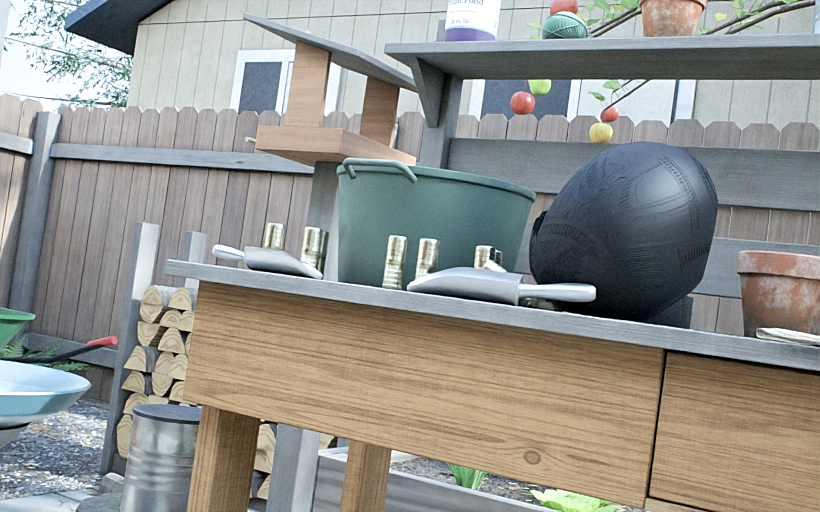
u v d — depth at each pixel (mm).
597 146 1551
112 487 3337
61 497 3261
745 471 870
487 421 1005
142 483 1588
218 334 1205
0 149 5533
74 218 5566
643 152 1089
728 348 859
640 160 1076
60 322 5539
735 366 884
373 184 1297
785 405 858
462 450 1017
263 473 3348
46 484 3399
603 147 1545
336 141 1882
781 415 859
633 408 928
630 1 2449
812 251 1370
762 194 1412
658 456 911
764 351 843
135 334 3704
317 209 2032
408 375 1059
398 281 1210
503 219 1309
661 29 1397
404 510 2131
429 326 1052
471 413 1016
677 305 1280
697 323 3697
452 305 1005
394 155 2053
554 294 1081
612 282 1080
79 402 5366
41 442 4114
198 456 1251
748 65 1381
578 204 1075
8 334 3715
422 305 1023
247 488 1302
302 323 1140
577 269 1083
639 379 928
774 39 1282
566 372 966
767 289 1214
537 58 1501
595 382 950
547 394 974
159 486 1581
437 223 1272
